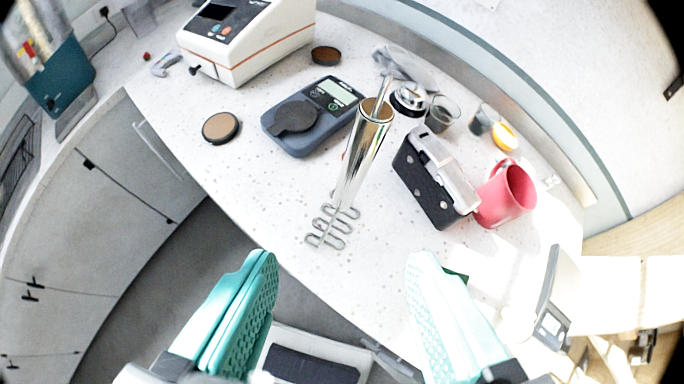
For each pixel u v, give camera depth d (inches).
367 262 12.16
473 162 15.71
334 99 14.74
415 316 3.50
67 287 19.08
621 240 11.26
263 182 13.27
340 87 15.19
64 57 9.78
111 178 21.93
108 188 21.94
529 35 11.23
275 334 35.02
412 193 13.80
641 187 8.28
